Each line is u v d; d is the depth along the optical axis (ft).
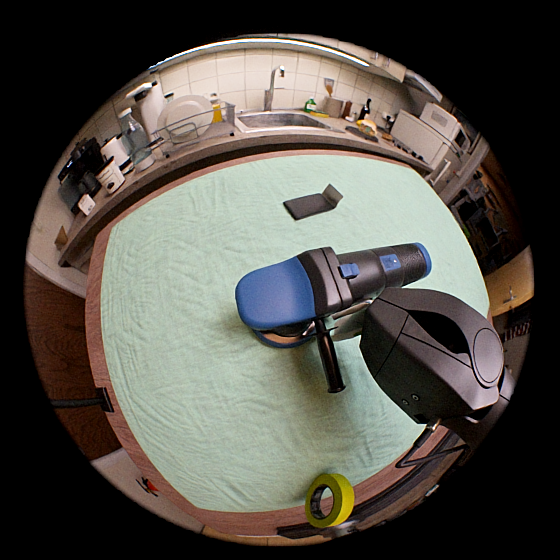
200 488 0.333
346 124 1.688
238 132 1.190
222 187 0.994
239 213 0.910
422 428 0.495
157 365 0.615
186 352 0.654
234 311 0.729
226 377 0.634
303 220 0.910
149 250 0.814
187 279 0.766
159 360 0.625
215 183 1.012
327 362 0.415
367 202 1.023
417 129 1.313
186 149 1.076
